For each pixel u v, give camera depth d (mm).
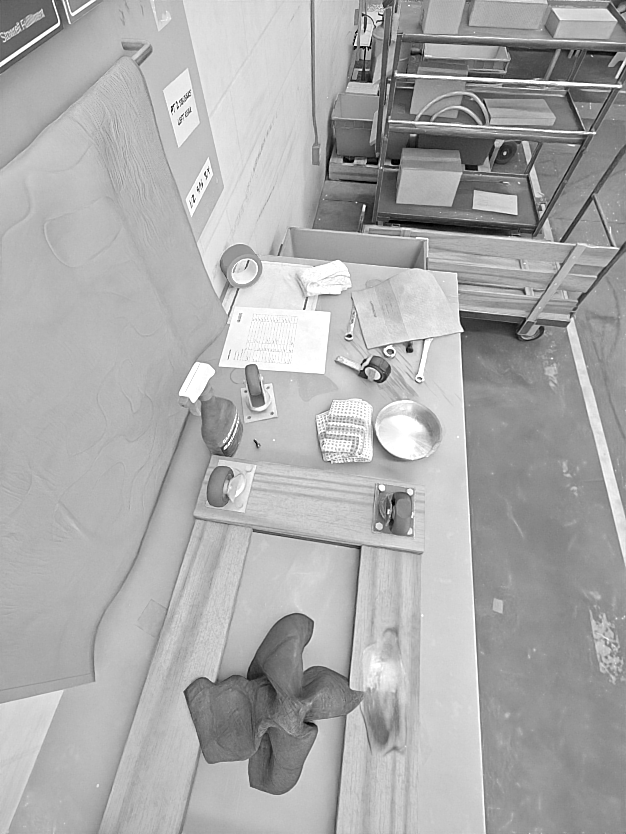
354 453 799
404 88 2225
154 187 542
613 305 2227
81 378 453
